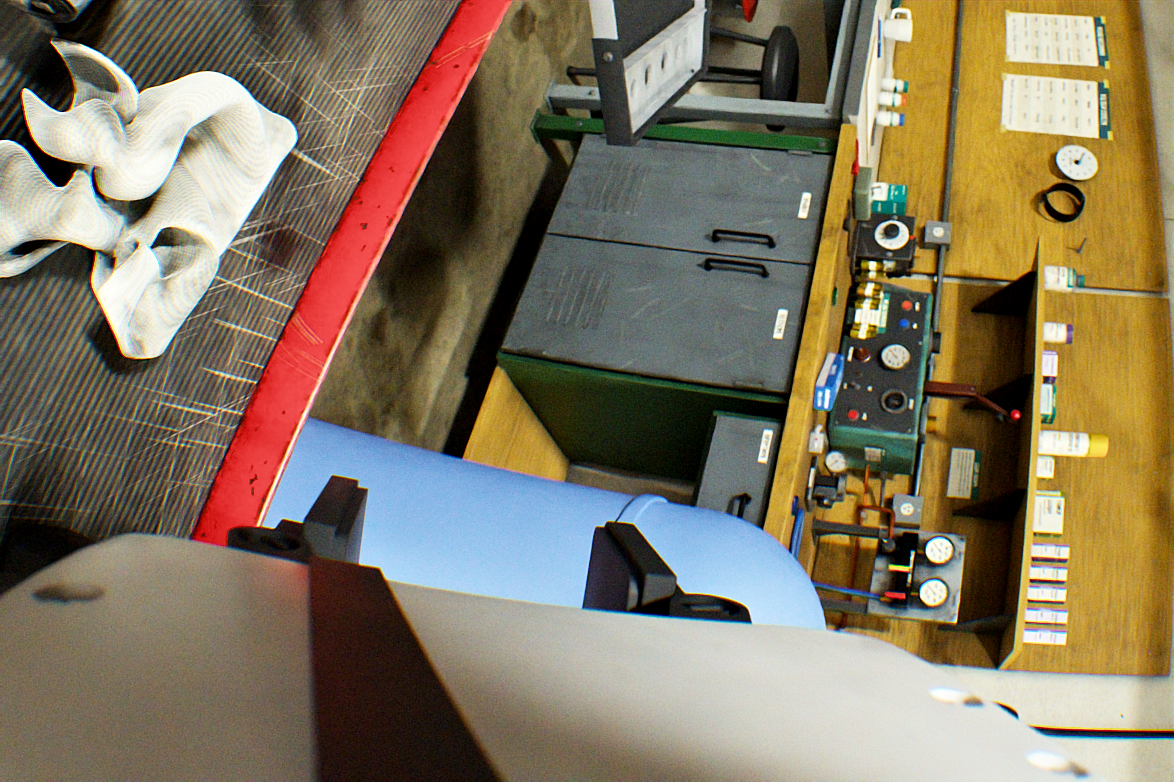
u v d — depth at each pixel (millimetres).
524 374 2201
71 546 250
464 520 1351
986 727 71
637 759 53
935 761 60
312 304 438
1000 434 2578
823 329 2101
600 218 2392
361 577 85
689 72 1583
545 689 63
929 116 3446
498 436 2187
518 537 1326
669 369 2075
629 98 1315
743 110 2620
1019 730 72
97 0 305
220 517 358
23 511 262
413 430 2086
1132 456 2465
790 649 91
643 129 1304
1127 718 1963
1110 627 2133
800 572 1384
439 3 560
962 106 3461
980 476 2498
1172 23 3661
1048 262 2957
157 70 340
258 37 402
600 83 1221
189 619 60
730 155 2490
